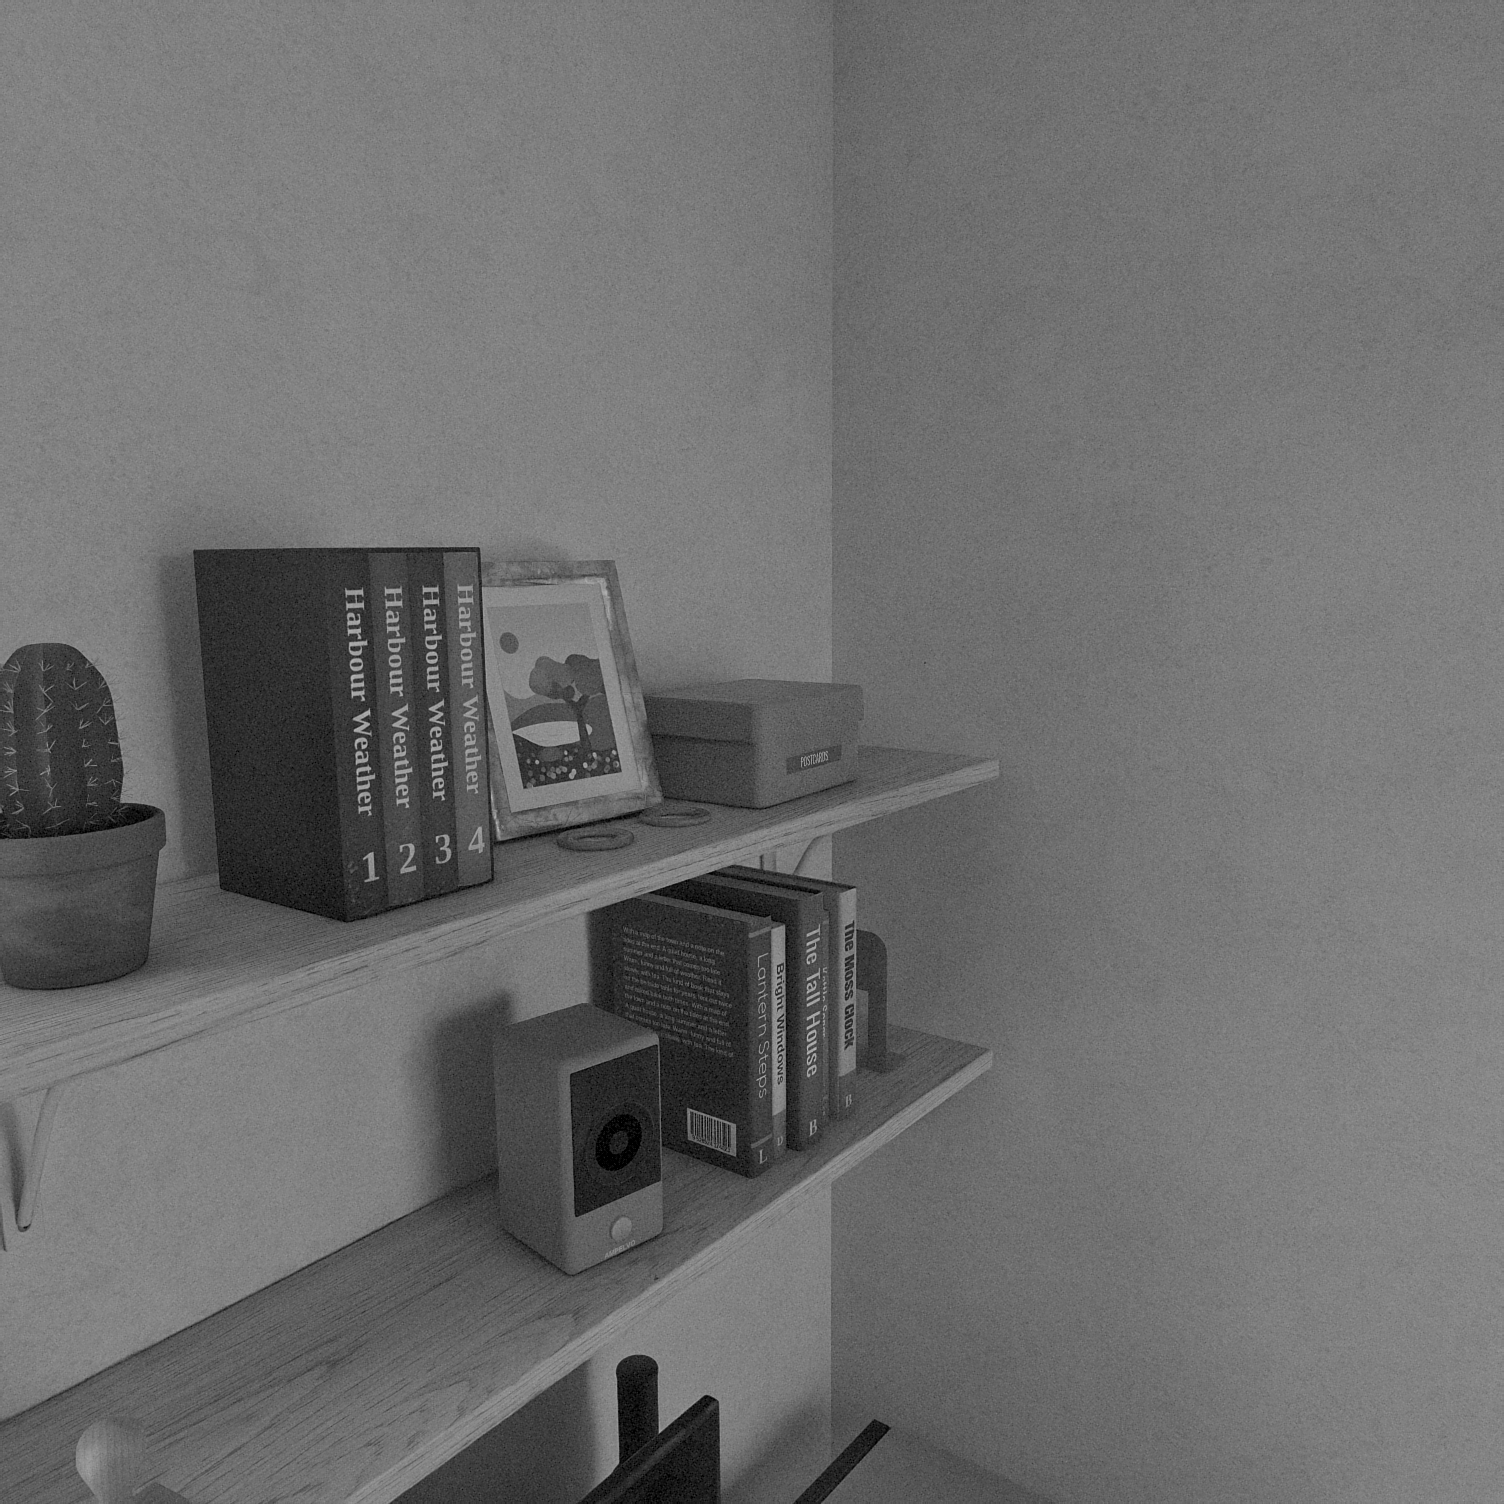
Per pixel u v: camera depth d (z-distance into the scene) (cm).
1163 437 112.8
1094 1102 125.7
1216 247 108.0
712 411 117.6
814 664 134.9
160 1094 80.1
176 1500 65.3
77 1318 77.1
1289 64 102.7
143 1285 80.4
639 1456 93.9
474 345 94.7
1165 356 111.8
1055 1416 133.3
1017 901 127.8
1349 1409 114.4
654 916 104.5
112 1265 78.6
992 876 129.2
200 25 76.0
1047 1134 129.3
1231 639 111.6
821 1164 104.1
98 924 59.3
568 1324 82.8
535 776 91.4
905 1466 131.5
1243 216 106.3
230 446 79.9
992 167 119.0
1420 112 97.7
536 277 98.9
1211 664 112.9
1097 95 112.3
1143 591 115.8
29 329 69.9
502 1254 91.1
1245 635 110.8
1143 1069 122.0
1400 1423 111.9
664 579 114.3
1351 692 106.2
